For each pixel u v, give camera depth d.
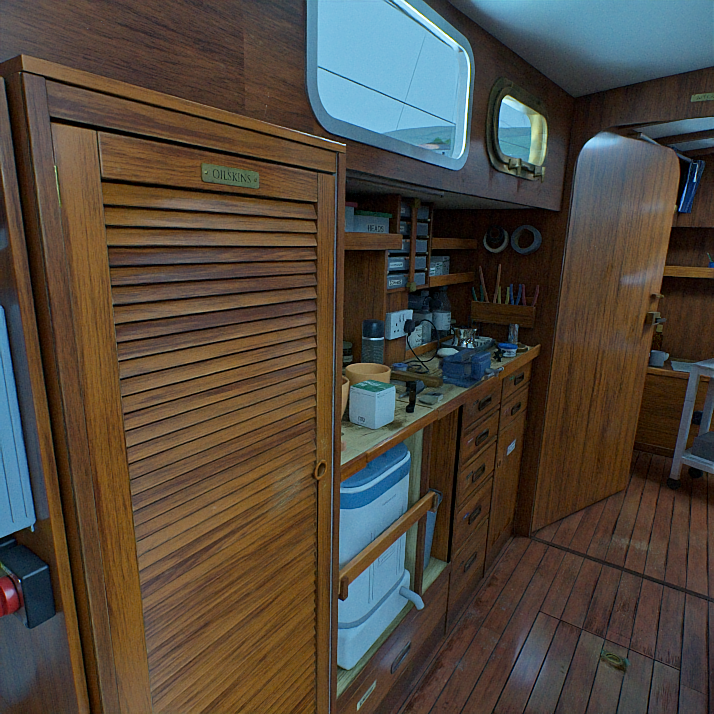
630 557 2.164
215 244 0.634
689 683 1.544
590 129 1.841
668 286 3.517
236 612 0.788
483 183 1.398
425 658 1.596
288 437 0.819
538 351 2.073
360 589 1.184
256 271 0.703
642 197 2.222
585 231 2.043
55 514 0.537
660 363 3.203
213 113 0.591
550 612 1.830
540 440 2.171
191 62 0.616
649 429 3.237
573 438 2.341
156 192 0.563
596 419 2.420
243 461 0.748
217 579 0.741
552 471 2.302
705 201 3.070
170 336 0.608
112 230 0.528
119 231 0.534
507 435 1.971
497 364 1.793
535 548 2.212
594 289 2.170
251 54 0.689
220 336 0.667
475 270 2.195
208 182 0.609
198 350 0.645
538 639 1.704
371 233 1.393
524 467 2.237
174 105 0.548
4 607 0.550
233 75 0.670
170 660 0.684
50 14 0.483
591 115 1.830
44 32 0.481
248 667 0.826
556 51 1.426
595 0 1.153
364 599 1.203
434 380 1.496
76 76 0.462
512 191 1.561
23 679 0.704
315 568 0.948
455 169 1.255
